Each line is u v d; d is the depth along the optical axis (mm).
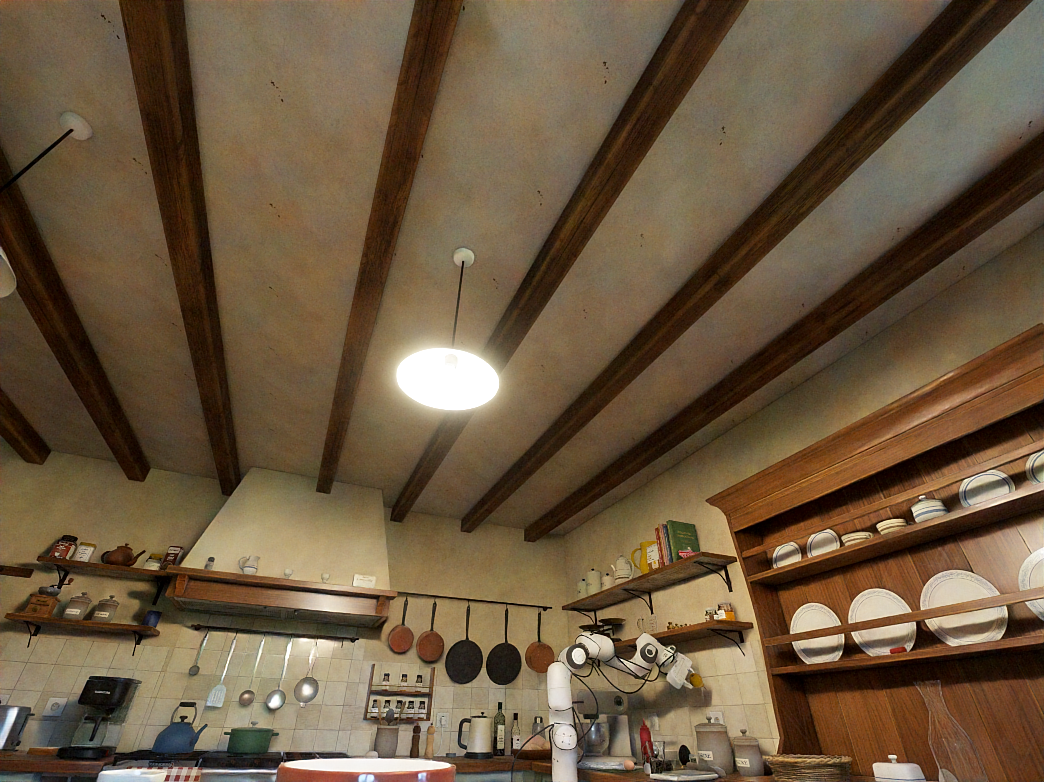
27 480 2851
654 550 2753
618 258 1708
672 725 2530
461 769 2480
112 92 1249
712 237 1629
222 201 1525
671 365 2214
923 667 1569
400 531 3651
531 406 2510
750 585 2112
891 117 1191
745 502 2216
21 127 1321
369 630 3199
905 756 1548
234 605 2649
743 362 2191
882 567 1769
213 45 1163
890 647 1653
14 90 1238
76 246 1670
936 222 1528
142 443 2890
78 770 1915
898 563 1722
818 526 1874
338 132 1344
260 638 2916
